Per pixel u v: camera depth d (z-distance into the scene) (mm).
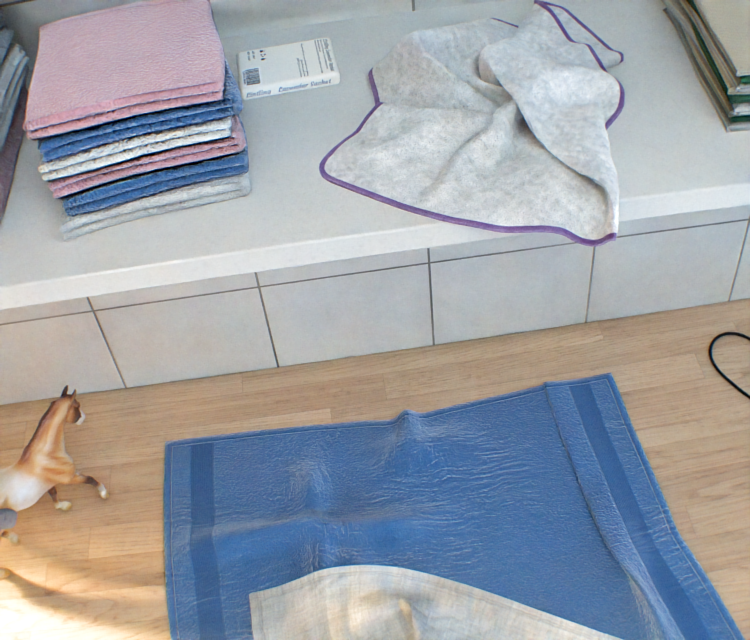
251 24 858
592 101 734
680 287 1189
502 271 1130
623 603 936
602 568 966
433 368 1177
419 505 1036
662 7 842
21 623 972
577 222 652
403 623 931
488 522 1017
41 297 661
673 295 1198
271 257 661
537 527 1008
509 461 1069
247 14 850
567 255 1123
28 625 970
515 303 1173
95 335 1125
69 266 659
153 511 1063
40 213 704
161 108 625
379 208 674
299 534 1010
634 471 1045
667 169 681
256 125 757
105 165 648
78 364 1158
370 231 658
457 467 1069
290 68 789
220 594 980
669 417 1096
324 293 1121
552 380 1149
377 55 815
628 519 1000
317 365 1196
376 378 1174
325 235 659
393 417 1131
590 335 1193
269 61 800
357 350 1200
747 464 1040
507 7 857
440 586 968
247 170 684
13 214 706
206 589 985
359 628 923
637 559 961
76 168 641
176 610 970
